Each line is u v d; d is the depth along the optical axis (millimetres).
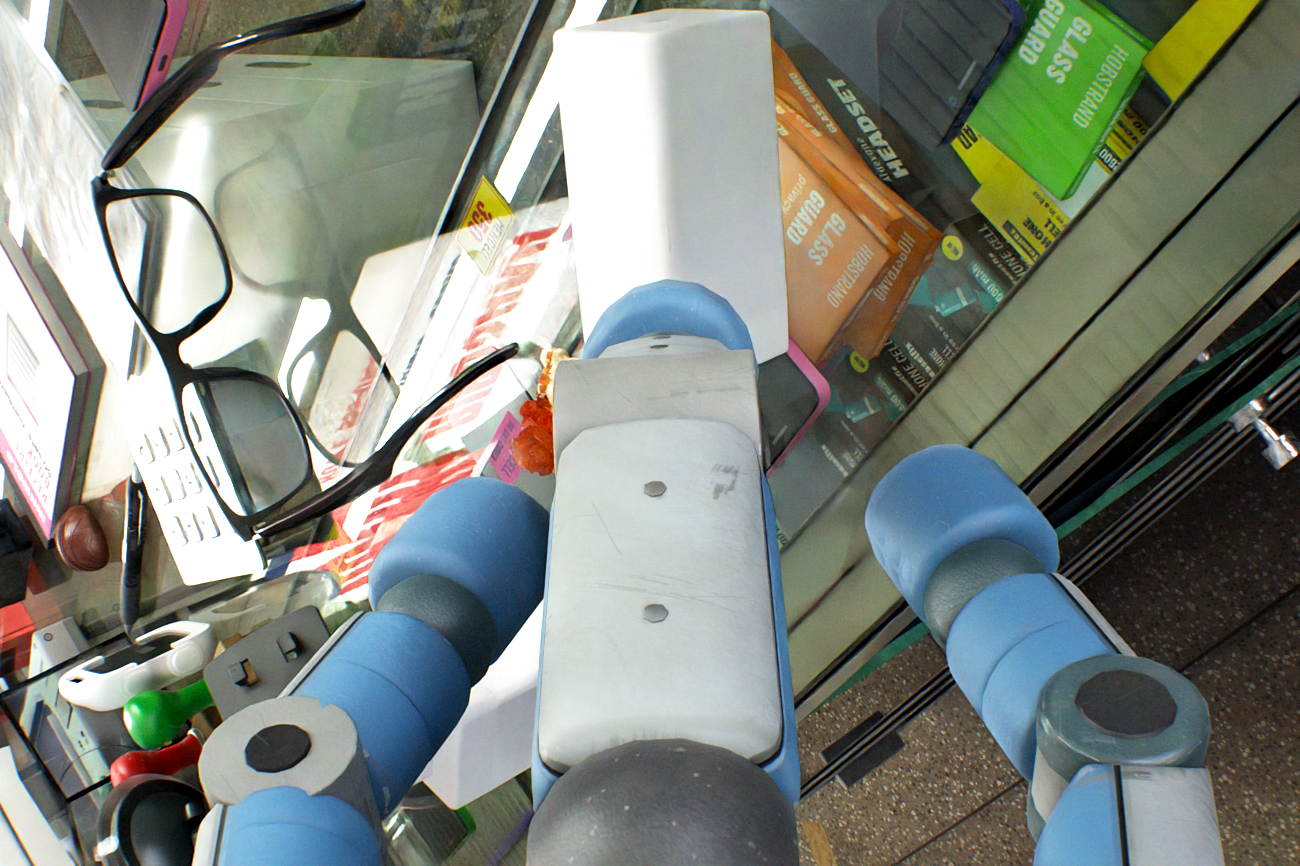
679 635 120
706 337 195
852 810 1870
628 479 137
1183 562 1379
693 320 195
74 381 671
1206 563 1360
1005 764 1642
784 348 330
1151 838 155
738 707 115
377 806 189
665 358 153
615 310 196
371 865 175
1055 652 185
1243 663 1363
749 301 317
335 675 192
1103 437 310
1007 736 187
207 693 628
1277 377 785
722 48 294
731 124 301
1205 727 171
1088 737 171
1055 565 217
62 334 678
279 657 513
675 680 116
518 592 218
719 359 151
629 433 142
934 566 211
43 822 970
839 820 1896
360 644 198
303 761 178
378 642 197
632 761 110
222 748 181
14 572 856
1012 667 188
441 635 203
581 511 135
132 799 604
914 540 215
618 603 124
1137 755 167
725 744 114
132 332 602
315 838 168
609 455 140
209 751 181
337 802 175
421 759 194
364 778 183
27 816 967
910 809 1787
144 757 665
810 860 1971
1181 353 274
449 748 355
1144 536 1403
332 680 191
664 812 106
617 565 128
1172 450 708
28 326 696
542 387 400
